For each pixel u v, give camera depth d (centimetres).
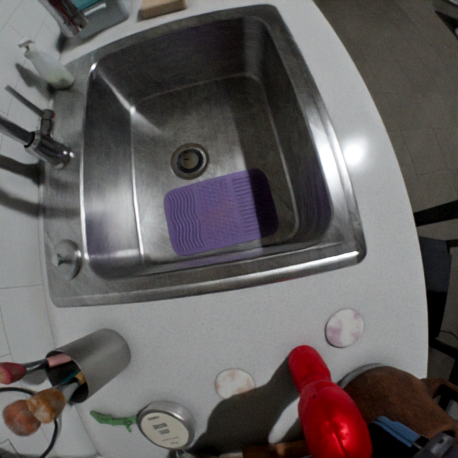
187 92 54.5
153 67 46.5
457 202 39.1
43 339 29.9
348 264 28.9
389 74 125.1
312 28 35.1
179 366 29.7
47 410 12.4
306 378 21.8
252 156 50.3
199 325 30.3
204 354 29.6
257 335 29.3
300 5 36.4
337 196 30.4
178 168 51.7
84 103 37.6
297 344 28.5
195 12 38.5
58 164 35.0
